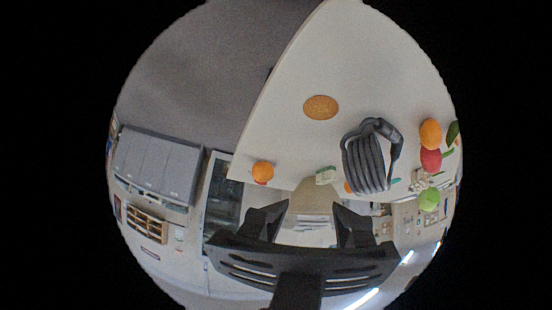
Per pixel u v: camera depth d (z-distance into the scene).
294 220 2.048
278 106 0.198
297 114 0.211
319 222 2.134
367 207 3.023
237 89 1.015
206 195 1.694
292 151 0.322
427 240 2.811
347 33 0.086
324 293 0.076
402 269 1.976
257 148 0.321
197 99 1.088
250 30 0.560
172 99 1.037
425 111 0.141
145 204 1.533
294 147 0.305
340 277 0.069
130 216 1.169
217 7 0.330
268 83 0.162
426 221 3.358
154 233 1.306
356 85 0.146
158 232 1.471
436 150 0.170
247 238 0.099
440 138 0.125
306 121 0.225
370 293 1.411
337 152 0.309
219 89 1.004
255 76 0.902
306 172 0.439
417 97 0.126
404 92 0.130
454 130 0.098
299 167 0.406
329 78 0.145
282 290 0.059
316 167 0.397
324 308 1.392
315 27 0.088
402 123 0.187
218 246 0.082
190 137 1.721
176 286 1.124
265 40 0.635
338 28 0.084
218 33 0.544
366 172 0.191
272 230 0.147
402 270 1.909
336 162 0.357
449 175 0.391
